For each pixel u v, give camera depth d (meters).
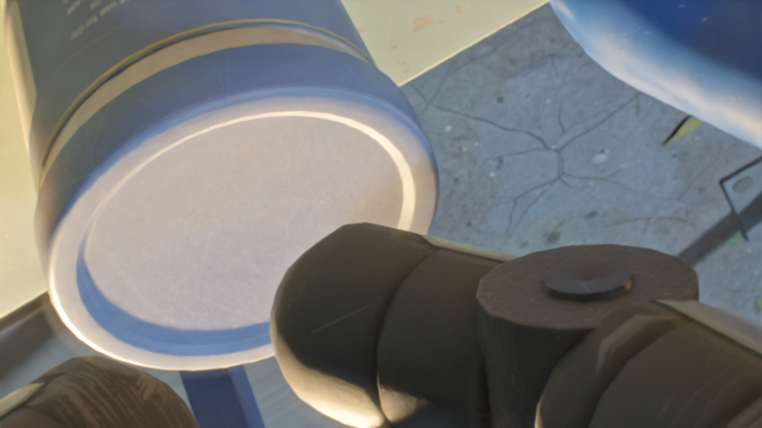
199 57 0.357
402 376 0.137
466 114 1.701
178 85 0.353
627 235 1.923
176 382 1.485
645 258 0.135
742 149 1.880
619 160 1.825
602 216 1.884
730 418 0.111
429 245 0.143
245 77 0.353
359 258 0.143
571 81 1.714
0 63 0.438
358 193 0.384
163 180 0.362
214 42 0.363
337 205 0.384
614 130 1.788
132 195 0.362
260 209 0.377
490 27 0.485
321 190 0.379
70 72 0.374
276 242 0.387
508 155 1.764
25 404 0.147
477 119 1.711
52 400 0.147
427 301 0.137
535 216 1.847
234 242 0.382
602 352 0.122
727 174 1.903
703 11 0.344
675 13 0.347
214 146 0.359
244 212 0.377
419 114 1.680
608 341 0.123
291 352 0.145
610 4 0.357
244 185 0.371
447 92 1.671
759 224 1.978
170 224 0.372
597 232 1.902
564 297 0.129
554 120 1.748
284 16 0.373
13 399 0.150
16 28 0.403
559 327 0.125
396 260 0.141
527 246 1.880
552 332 0.125
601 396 0.120
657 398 0.116
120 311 0.387
